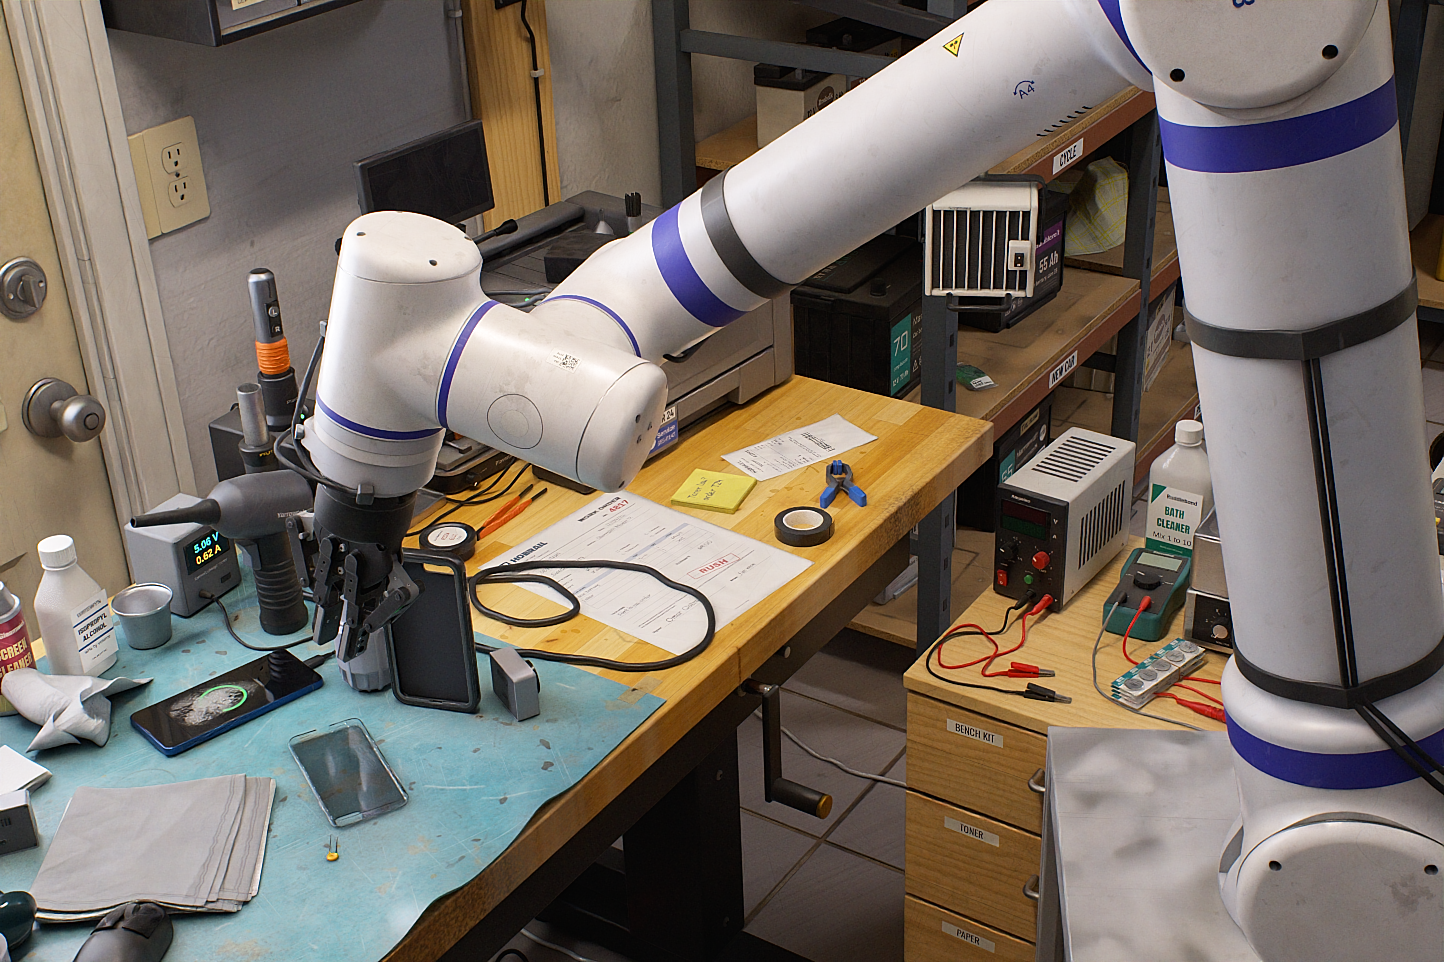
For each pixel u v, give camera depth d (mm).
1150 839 1595
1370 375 1080
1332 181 1031
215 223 2135
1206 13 990
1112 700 2048
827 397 2262
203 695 1725
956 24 1255
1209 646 2116
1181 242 1104
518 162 2537
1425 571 1149
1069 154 2910
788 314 2255
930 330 2696
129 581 2195
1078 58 1199
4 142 1914
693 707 1738
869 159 1278
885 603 3121
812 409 2234
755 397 2269
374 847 1538
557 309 1355
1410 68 3818
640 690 1723
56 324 2021
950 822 2171
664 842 2373
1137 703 2030
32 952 1444
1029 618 2204
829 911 2635
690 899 2392
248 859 1520
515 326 1315
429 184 1970
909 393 2960
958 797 2148
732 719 1857
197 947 1441
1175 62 1007
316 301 2301
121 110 1968
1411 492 1122
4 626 1686
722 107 2965
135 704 1734
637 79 2755
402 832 1553
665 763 1763
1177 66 1008
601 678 1742
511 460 2054
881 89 1274
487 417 1308
